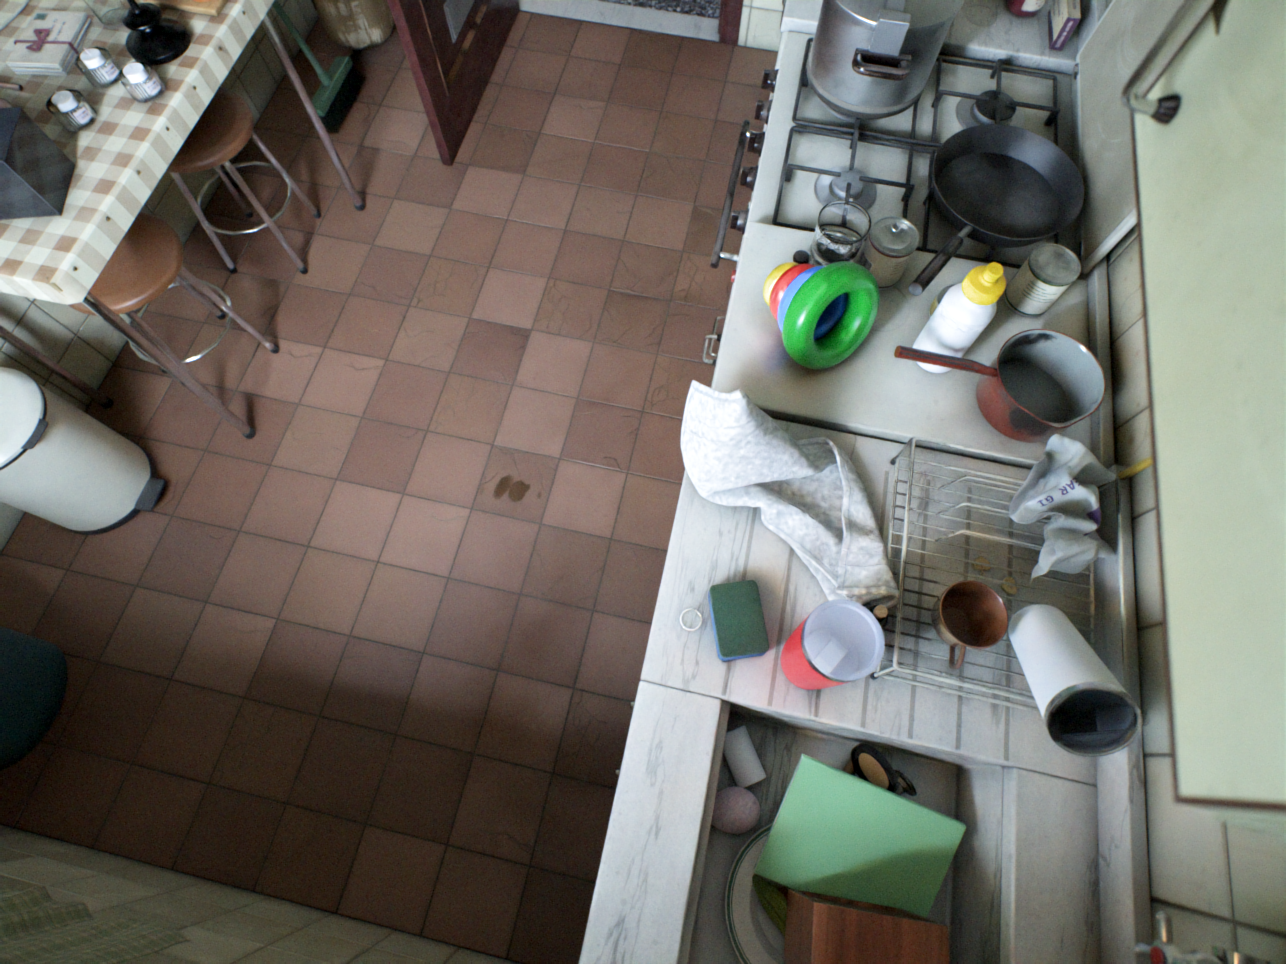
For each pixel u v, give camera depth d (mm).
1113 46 1177
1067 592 944
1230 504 336
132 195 1392
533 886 1571
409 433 2000
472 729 1697
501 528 1893
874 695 891
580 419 2021
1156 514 388
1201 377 375
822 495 985
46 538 1874
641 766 857
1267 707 293
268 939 1307
